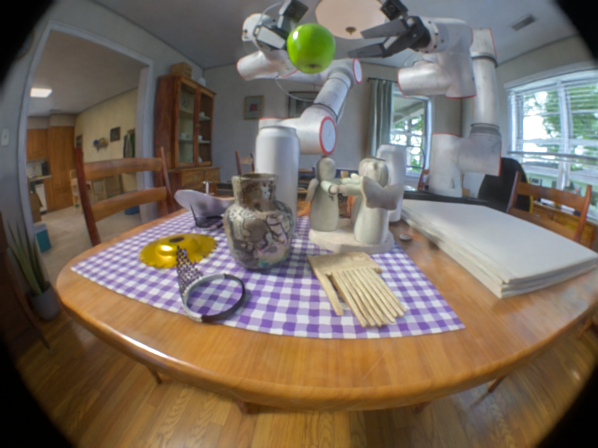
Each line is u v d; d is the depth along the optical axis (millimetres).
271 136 265
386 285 175
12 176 387
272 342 121
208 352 105
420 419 454
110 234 1964
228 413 505
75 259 167
